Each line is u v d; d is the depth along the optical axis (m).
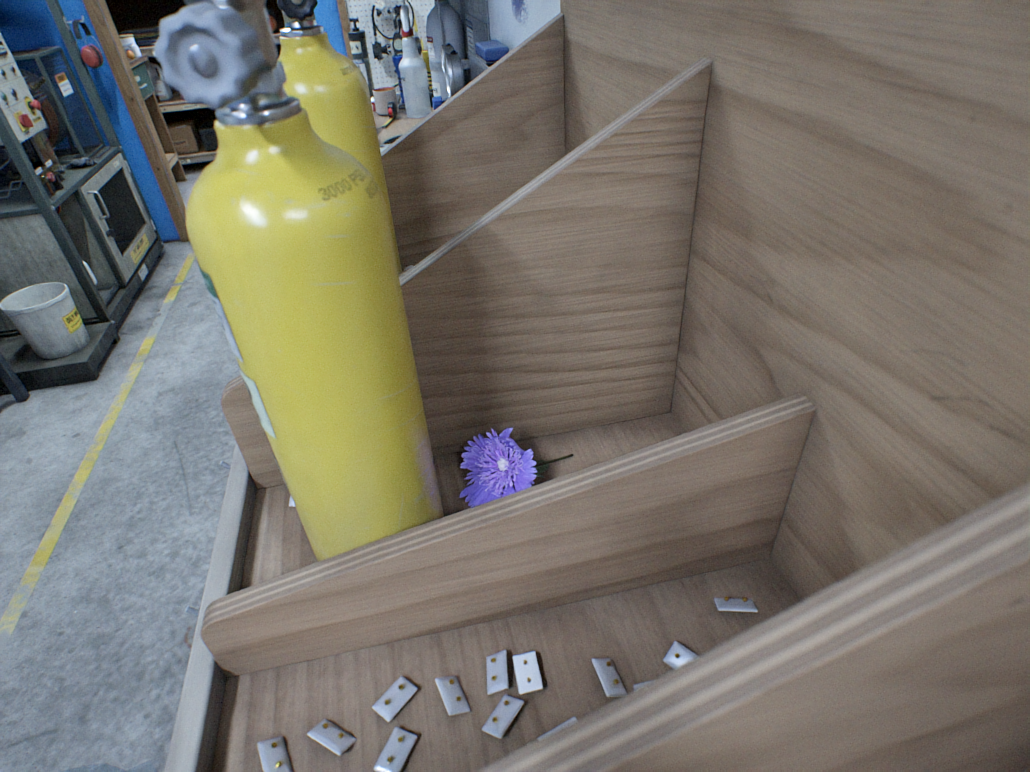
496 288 0.507
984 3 0.238
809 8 0.331
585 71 0.697
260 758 0.387
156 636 1.600
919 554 0.170
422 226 0.854
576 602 0.463
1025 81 0.228
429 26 1.768
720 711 0.174
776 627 0.179
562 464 0.582
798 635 0.174
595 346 0.562
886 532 0.346
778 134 0.377
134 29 4.608
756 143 0.401
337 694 0.417
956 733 0.228
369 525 0.440
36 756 1.376
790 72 0.355
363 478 0.413
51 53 2.899
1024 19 0.225
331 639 0.428
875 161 0.305
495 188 0.843
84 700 1.473
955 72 0.255
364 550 0.399
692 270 0.526
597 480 0.392
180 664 1.532
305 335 0.342
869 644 0.166
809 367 0.389
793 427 0.395
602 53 0.636
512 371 0.560
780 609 0.446
